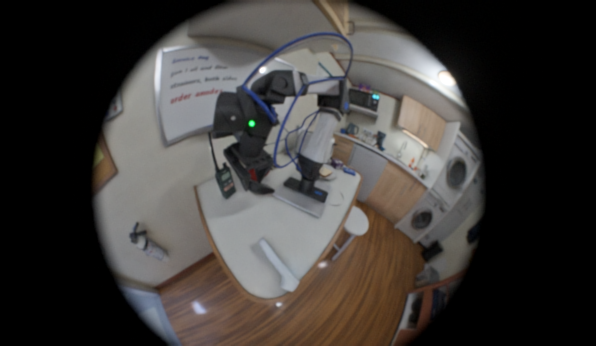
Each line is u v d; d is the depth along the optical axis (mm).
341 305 445
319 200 405
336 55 406
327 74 588
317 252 262
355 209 791
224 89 263
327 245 279
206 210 322
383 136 1005
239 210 350
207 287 451
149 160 154
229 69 204
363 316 279
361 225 663
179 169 304
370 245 918
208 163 423
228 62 172
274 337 217
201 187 413
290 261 238
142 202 152
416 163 842
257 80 114
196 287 400
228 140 449
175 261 363
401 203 955
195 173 386
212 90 229
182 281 367
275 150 177
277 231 308
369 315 262
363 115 1243
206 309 272
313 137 312
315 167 342
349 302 452
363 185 1343
